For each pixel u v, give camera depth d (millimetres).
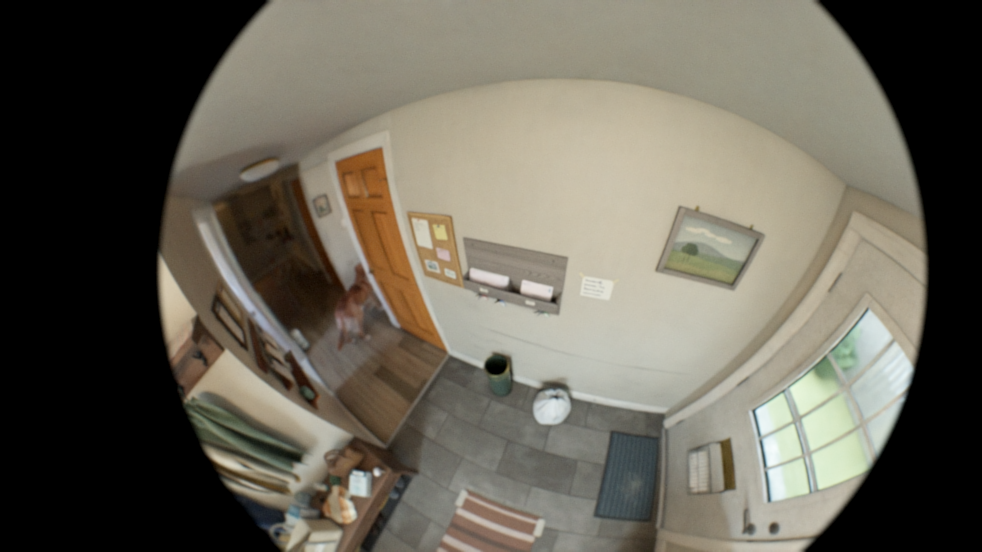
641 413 1518
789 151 339
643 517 726
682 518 539
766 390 566
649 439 1290
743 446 526
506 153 715
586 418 1514
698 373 1076
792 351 491
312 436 476
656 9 120
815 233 409
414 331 2035
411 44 216
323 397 914
